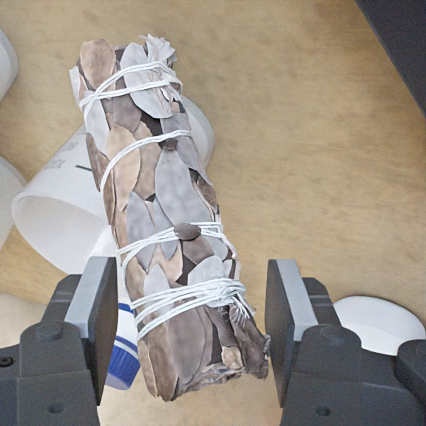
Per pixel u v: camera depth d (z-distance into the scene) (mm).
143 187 155
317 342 119
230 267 154
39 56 236
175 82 178
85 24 212
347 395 94
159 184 155
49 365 109
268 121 214
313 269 280
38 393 93
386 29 146
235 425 401
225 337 143
